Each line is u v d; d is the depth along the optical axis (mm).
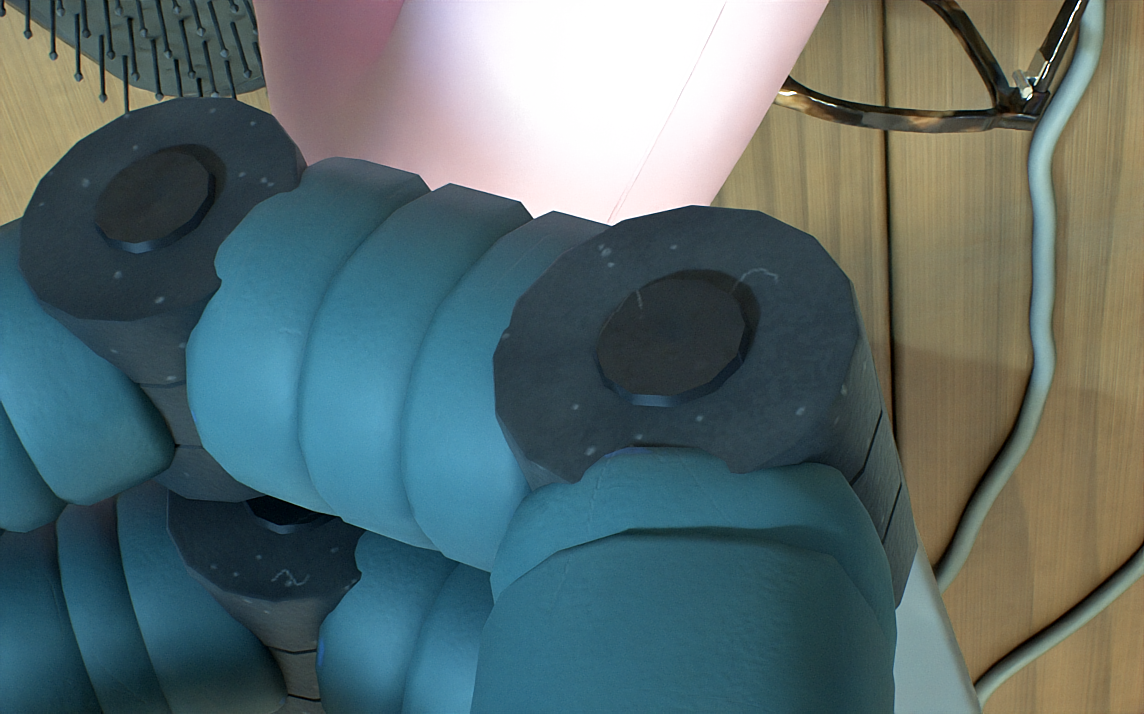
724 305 116
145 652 139
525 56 230
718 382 114
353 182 129
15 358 129
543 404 116
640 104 231
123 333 127
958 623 852
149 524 141
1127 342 753
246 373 125
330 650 137
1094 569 845
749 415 113
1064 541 828
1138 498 819
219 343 126
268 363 124
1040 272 711
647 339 116
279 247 126
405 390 121
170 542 140
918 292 715
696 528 110
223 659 139
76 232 131
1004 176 685
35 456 131
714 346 115
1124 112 676
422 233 125
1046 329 730
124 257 129
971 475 788
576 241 123
